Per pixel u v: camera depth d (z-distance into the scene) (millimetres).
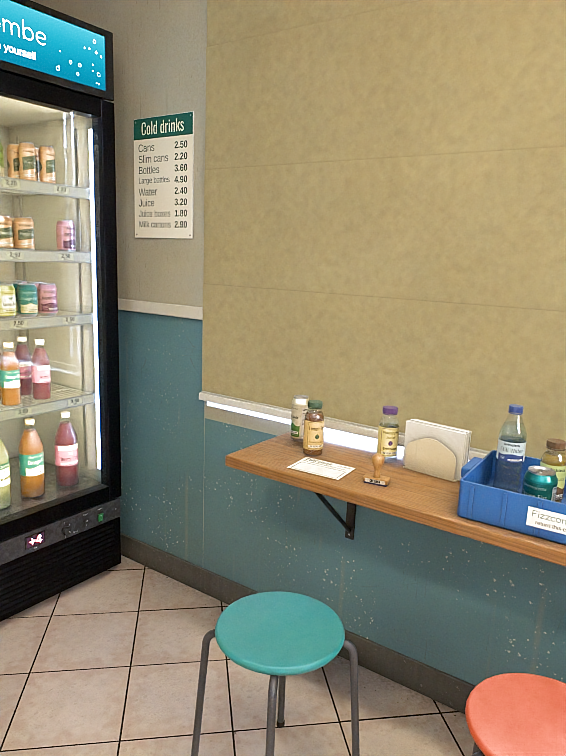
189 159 2074
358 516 1893
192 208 2099
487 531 1258
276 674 1265
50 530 2157
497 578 1661
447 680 1782
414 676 1846
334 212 1769
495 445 1591
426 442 1556
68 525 2218
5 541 2018
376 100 1648
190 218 2110
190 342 2204
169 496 2392
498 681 1248
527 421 1535
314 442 1666
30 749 1587
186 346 2219
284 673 1263
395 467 1612
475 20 1473
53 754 1572
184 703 1768
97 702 1758
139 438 2446
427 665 1822
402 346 1703
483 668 1723
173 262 2196
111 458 2330
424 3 1537
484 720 1141
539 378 1503
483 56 1475
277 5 1784
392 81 1615
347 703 1793
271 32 1809
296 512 2034
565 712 1171
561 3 1364
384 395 1758
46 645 2001
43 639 2032
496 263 1525
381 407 1770
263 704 1776
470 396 1611
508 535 1235
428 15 1536
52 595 2208
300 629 1400
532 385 1515
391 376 1737
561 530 1193
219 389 2129
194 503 2315
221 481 2215
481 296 1559
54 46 1898
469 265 1565
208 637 1418
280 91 1818
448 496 1426
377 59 1630
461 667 1763
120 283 2379
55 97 1925
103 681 1845
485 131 1497
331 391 1861
